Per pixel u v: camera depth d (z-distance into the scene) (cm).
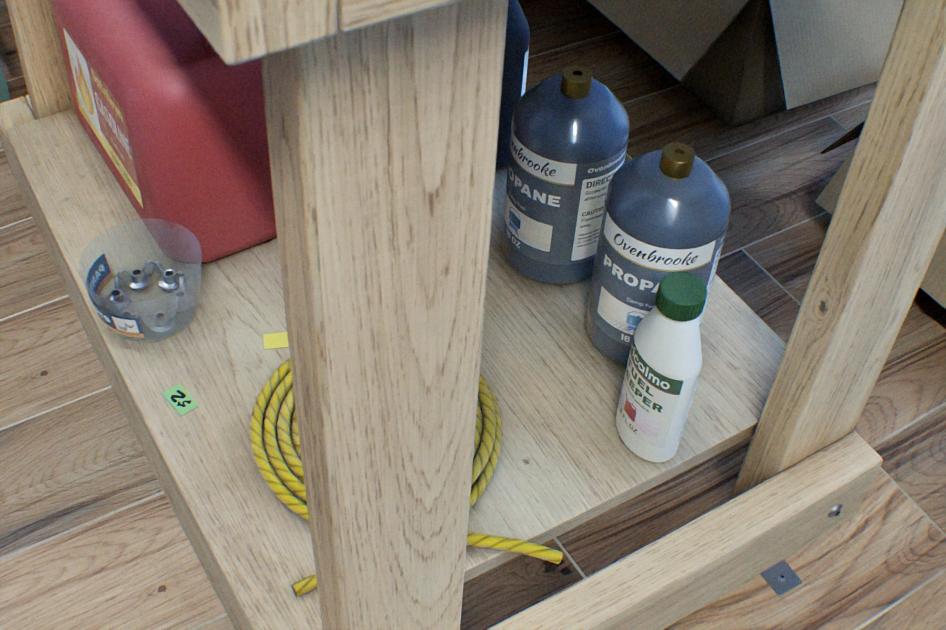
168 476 90.2
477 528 85.6
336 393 53.7
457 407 60.1
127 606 100.9
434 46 42.7
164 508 108.4
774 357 99.1
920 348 128.3
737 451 116.9
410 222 48.6
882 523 111.4
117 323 94.2
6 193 138.3
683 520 110.7
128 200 108.7
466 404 60.4
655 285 89.4
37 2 108.3
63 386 117.9
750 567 93.4
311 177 43.8
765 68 149.6
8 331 122.7
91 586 102.0
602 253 91.8
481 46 44.0
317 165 43.6
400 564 68.4
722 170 148.3
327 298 49.0
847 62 147.2
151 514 107.8
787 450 90.9
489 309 101.2
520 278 104.1
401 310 52.2
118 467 111.3
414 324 53.4
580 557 107.3
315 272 47.5
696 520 89.2
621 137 93.6
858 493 96.3
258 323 98.6
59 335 122.7
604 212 90.0
